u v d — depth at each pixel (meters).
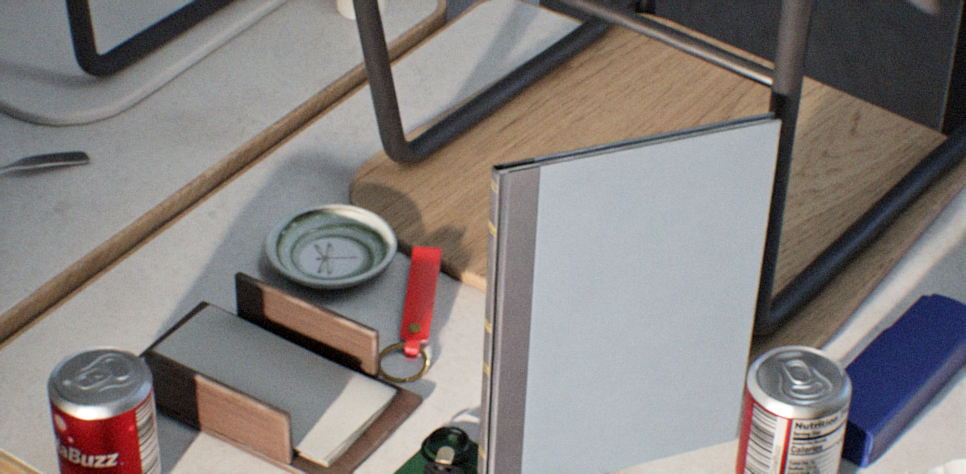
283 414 1.377
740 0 2.244
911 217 1.623
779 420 1.338
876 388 1.430
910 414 1.445
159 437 1.429
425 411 1.456
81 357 1.356
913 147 1.698
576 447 1.384
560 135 1.701
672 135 1.271
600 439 1.388
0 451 1.416
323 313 1.461
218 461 1.412
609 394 1.367
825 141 1.702
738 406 1.420
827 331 1.515
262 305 1.492
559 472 1.392
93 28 1.817
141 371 1.348
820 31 2.124
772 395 1.341
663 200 1.287
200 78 1.779
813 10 2.125
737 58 1.335
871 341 1.479
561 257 1.283
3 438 1.424
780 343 1.502
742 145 1.285
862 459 1.414
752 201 1.315
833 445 1.359
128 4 1.849
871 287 1.560
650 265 1.314
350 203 1.632
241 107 1.745
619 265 1.305
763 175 1.306
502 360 1.315
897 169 1.673
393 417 1.440
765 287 1.441
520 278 1.281
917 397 1.441
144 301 1.544
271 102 1.752
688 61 1.792
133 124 1.723
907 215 1.625
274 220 1.624
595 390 1.360
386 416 1.441
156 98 1.754
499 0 1.887
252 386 1.449
